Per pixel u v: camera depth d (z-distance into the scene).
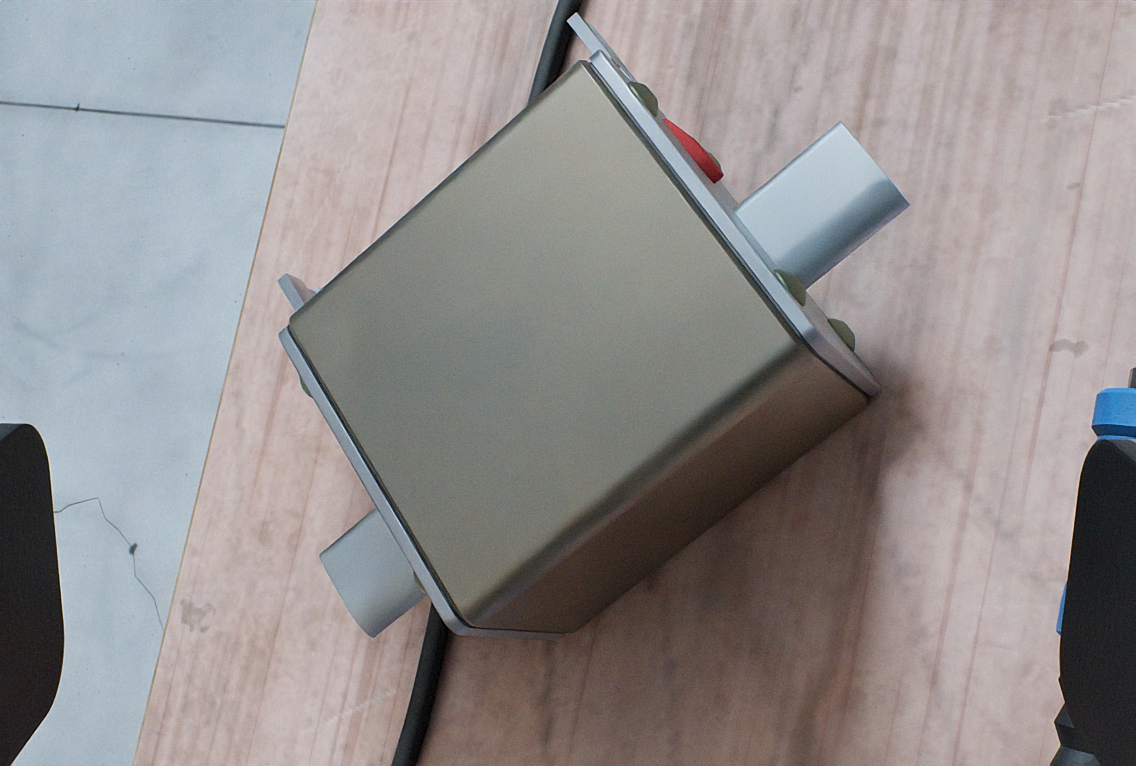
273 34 1.228
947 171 0.168
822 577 0.165
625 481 0.145
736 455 0.153
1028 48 0.166
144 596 1.176
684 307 0.146
